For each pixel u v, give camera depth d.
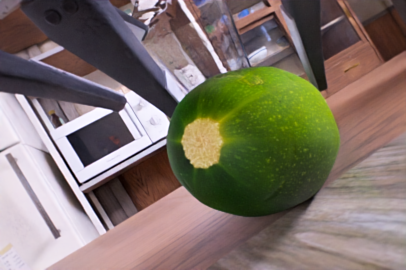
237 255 0.103
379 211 0.080
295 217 0.107
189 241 0.165
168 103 0.131
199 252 0.139
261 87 0.087
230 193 0.085
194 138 0.085
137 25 0.160
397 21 2.433
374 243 0.068
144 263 0.173
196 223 0.196
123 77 0.119
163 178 1.959
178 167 0.091
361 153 0.146
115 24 0.108
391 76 0.352
